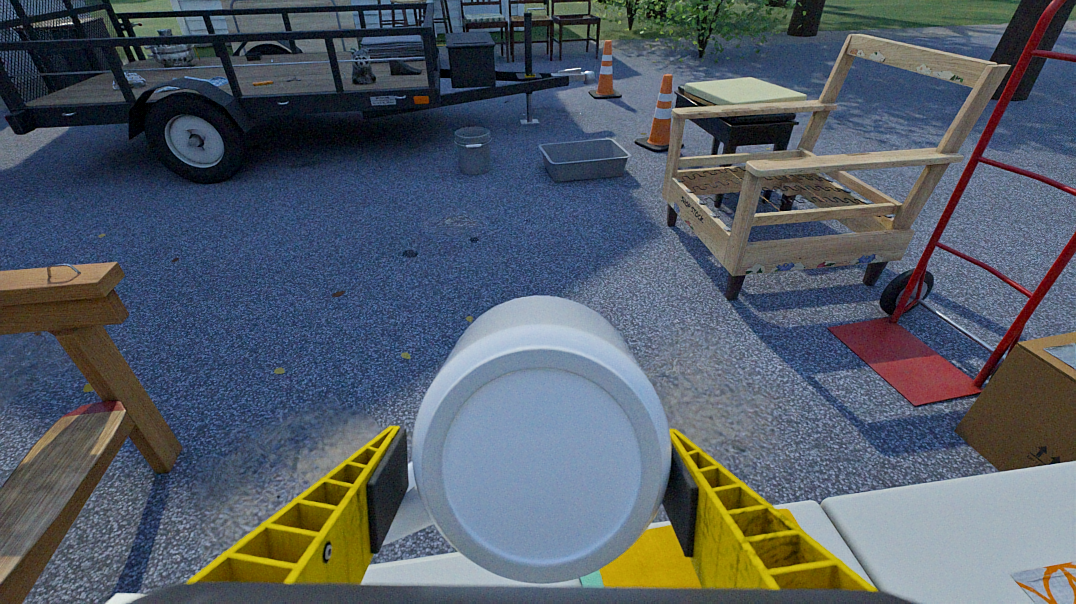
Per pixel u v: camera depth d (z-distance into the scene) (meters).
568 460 0.128
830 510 0.488
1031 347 1.280
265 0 5.578
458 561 0.450
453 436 0.128
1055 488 0.500
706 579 0.117
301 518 0.112
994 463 1.397
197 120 2.975
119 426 1.162
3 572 0.888
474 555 0.128
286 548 0.102
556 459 0.128
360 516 0.120
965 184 1.580
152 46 3.672
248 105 3.081
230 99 2.986
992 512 0.480
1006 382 1.337
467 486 0.129
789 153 2.435
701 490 0.121
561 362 0.124
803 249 1.918
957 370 1.697
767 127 2.530
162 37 2.821
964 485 0.504
